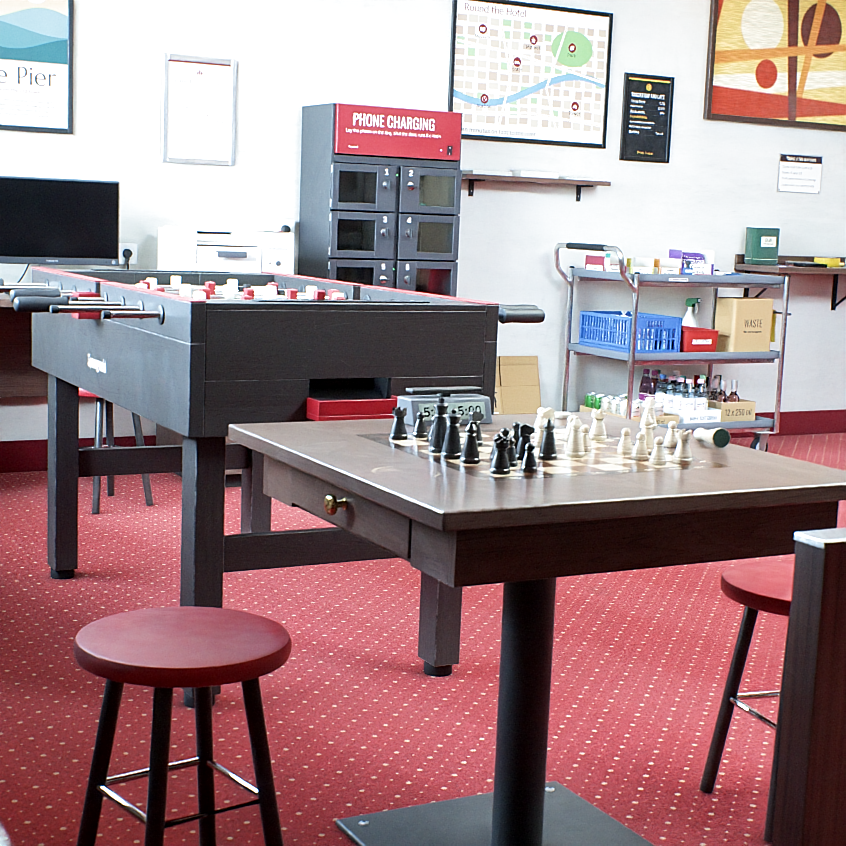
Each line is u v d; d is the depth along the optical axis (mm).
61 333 3951
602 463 2334
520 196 6881
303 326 3142
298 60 6256
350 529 2270
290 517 5267
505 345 6961
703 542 2189
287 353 3134
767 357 6982
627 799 2811
